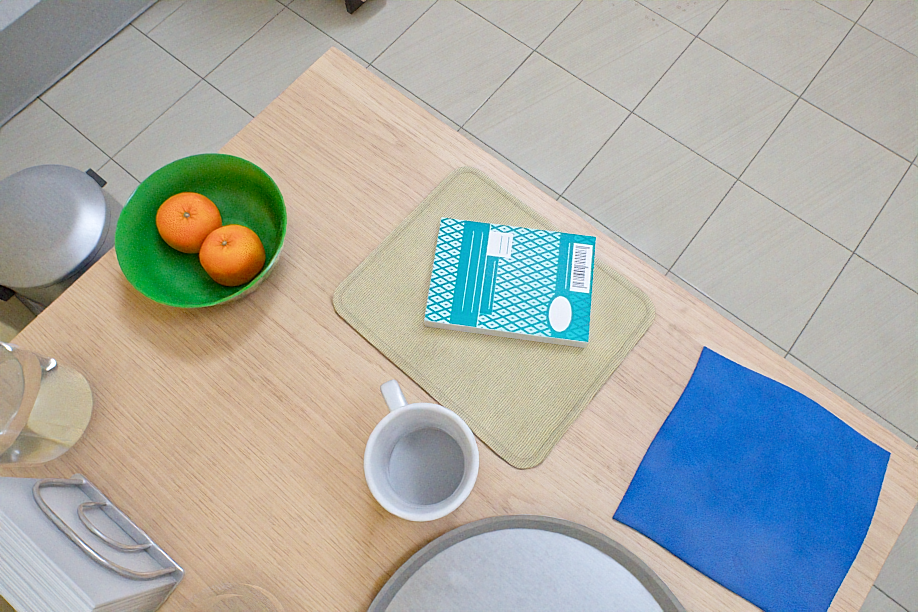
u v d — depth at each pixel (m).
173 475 0.553
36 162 1.528
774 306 1.394
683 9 1.681
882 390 1.329
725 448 0.557
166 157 1.531
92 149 1.540
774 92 1.588
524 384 0.575
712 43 1.641
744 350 0.589
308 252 0.625
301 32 1.660
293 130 0.674
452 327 0.586
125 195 1.497
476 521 0.518
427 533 0.535
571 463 0.555
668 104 1.577
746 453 0.555
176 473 0.553
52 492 0.501
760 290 1.407
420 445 0.553
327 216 0.639
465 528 0.517
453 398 0.571
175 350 0.591
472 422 0.564
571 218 0.637
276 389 0.578
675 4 1.687
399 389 0.486
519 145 1.538
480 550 0.529
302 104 0.685
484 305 0.585
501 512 0.541
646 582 0.514
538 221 0.632
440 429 0.520
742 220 1.466
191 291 0.593
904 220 1.464
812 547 0.528
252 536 0.535
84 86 1.604
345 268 0.619
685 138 1.543
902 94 1.584
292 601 0.518
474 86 1.598
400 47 1.641
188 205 0.582
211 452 0.559
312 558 0.529
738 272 1.422
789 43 1.640
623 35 1.652
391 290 0.607
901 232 1.454
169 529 0.537
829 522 0.534
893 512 0.540
